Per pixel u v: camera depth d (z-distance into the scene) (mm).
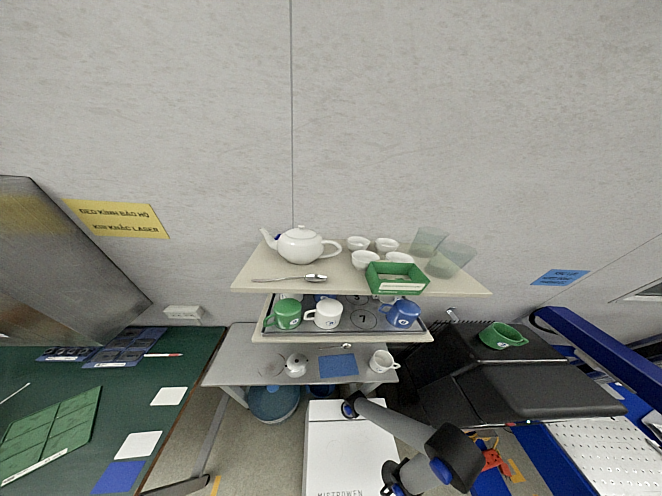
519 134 366
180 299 711
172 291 674
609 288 774
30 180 388
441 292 345
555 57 293
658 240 587
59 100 306
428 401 720
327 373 670
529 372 511
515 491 899
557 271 678
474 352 556
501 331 590
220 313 794
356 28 265
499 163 403
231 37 267
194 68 287
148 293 677
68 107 313
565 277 706
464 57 289
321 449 667
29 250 395
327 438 694
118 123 330
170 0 243
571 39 281
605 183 445
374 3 251
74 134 339
